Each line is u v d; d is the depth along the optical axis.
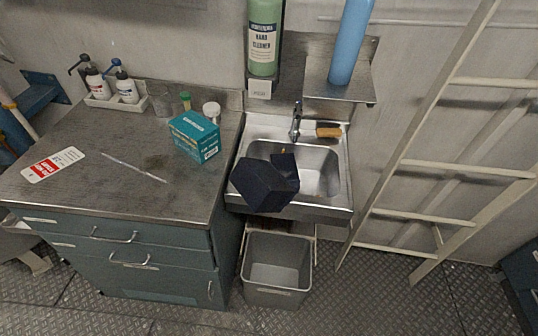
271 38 0.768
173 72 1.000
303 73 0.924
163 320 1.398
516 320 1.471
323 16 0.803
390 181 1.253
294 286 1.512
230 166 0.966
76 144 0.914
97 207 0.759
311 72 0.819
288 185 0.791
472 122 0.991
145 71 1.015
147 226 0.811
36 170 0.835
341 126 1.047
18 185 0.801
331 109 1.015
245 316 1.415
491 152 1.072
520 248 1.444
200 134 0.819
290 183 0.867
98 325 1.385
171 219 0.740
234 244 1.321
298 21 0.822
